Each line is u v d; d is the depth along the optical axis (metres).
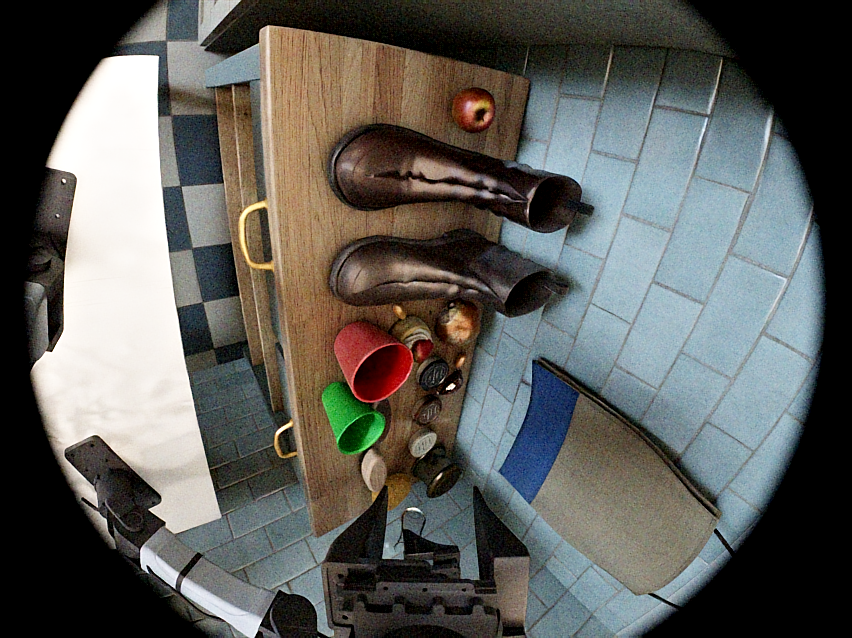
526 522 0.815
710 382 0.442
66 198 0.314
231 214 0.968
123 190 0.357
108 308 0.397
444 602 0.162
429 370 0.710
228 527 0.787
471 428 0.917
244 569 0.711
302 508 0.863
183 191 0.978
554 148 0.561
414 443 0.811
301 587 0.698
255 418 1.097
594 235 0.541
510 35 0.494
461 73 0.474
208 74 0.819
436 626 0.157
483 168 0.439
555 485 0.596
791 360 0.354
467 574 0.764
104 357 0.416
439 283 0.513
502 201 0.428
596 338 0.576
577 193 0.455
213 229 1.080
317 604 0.672
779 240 0.346
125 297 0.405
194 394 1.146
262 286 0.860
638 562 0.492
